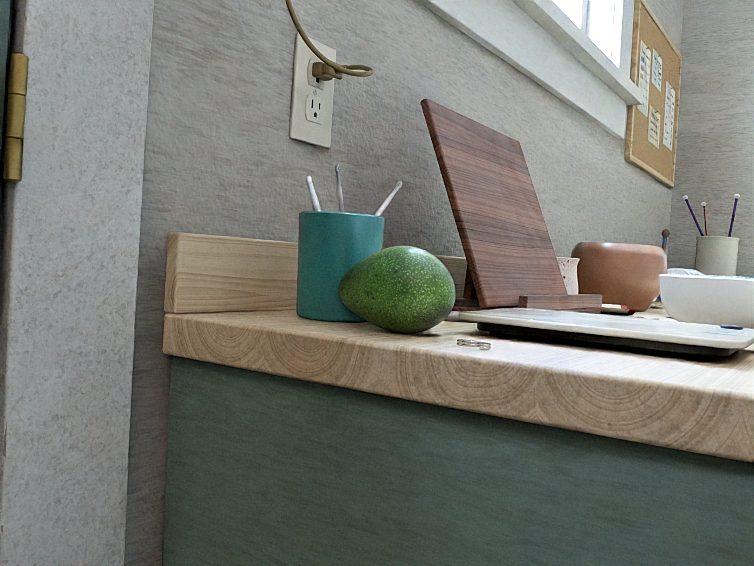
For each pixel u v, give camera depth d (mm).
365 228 617
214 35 661
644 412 385
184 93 637
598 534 409
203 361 594
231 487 574
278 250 701
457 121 852
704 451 368
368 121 882
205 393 592
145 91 577
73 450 544
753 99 2309
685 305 690
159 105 615
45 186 510
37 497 521
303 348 518
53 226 518
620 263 1118
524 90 1291
